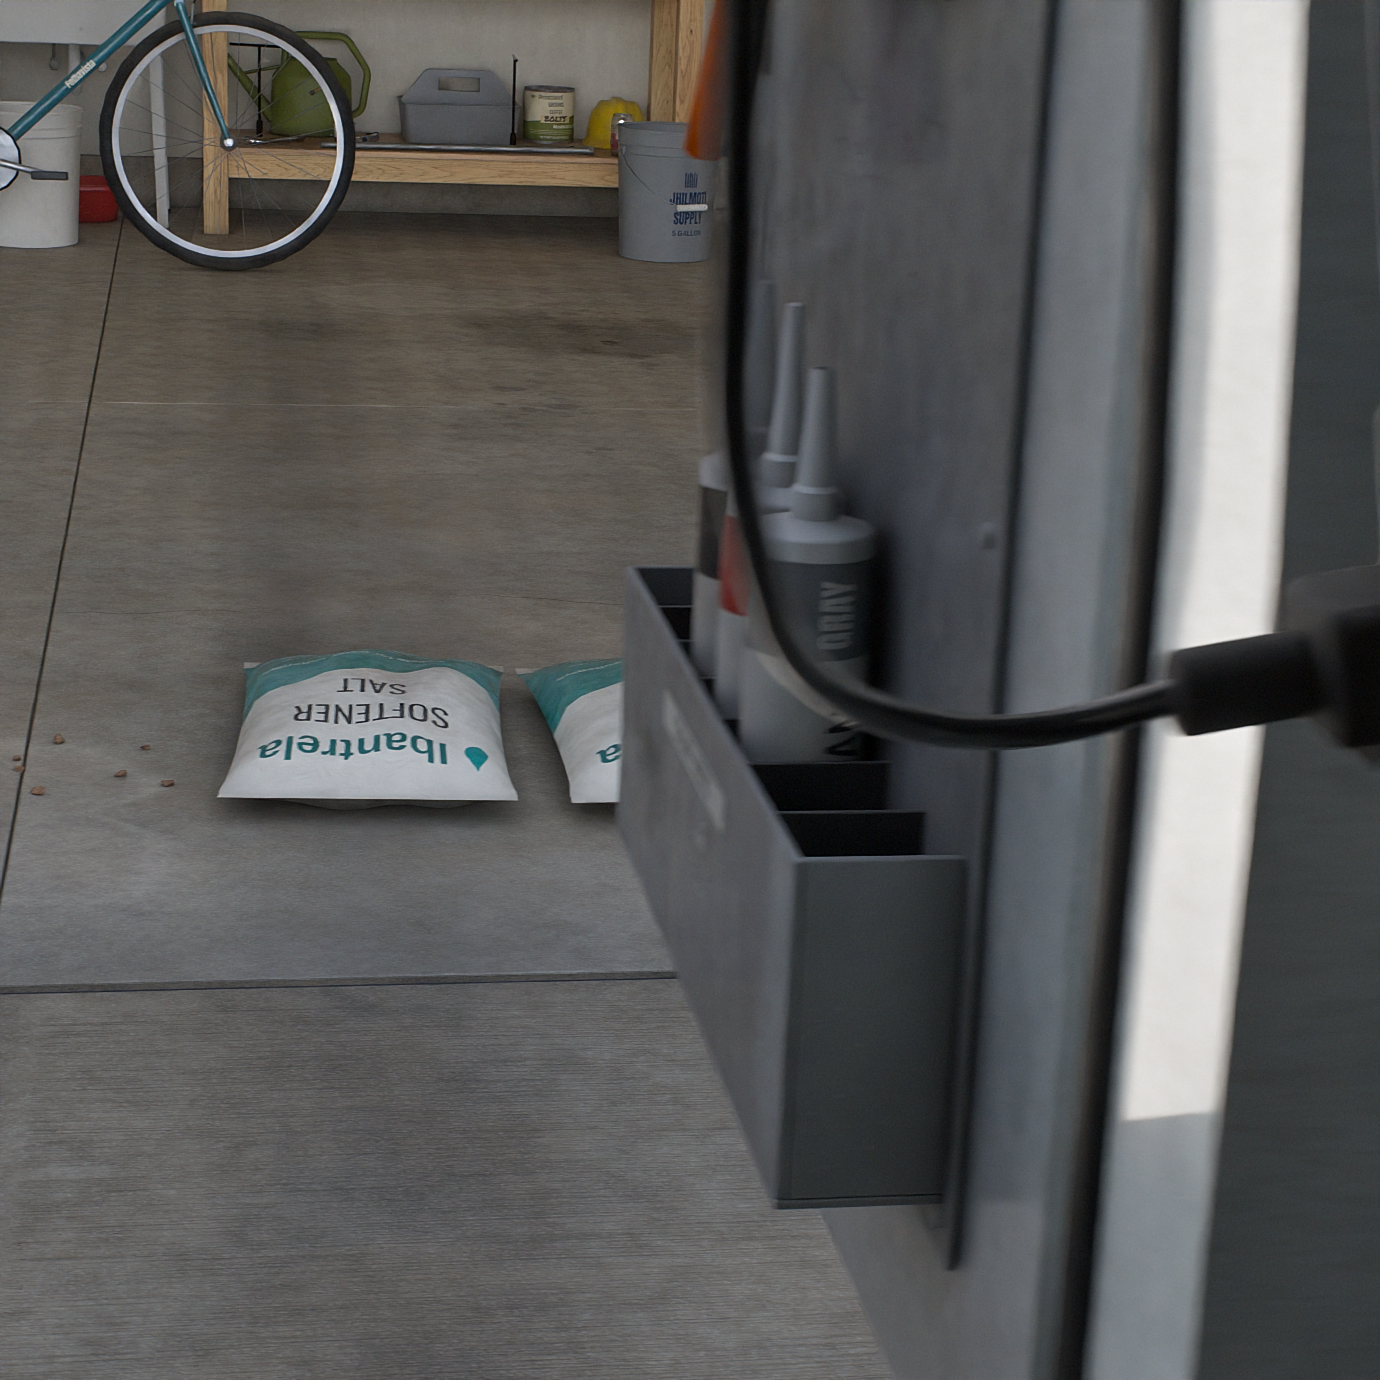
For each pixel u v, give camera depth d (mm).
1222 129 604
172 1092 2736
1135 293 848
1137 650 663
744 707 1130
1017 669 960
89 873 3286
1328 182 567
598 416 5974
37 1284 2371
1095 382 875
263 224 8530
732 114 327
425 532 4932
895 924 1008
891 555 1113
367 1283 2396
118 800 3532
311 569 4655
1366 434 584
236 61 8730
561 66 8893
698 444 5745
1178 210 633
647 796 1322
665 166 8065
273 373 6270
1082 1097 701
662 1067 2840
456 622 4386
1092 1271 708
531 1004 2977
